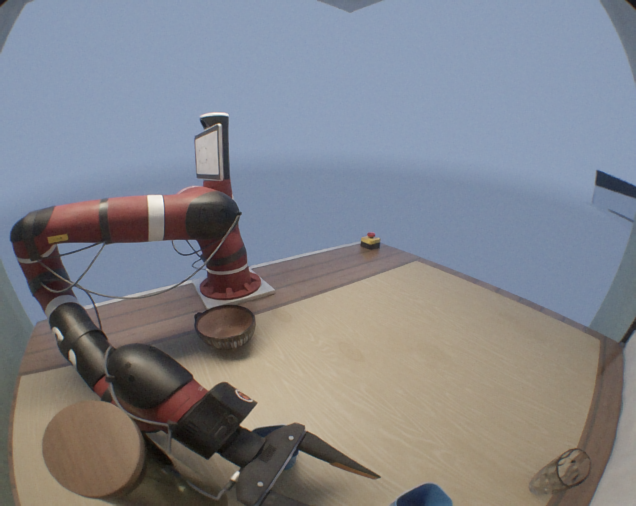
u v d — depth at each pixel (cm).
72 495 11.9
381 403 43.0
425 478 26.1
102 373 28.9
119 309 69.3
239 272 78.2
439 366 51.5
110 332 58.0
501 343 56.3
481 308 73.2
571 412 29.4
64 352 28.2
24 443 15.7
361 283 90.6
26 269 28.8
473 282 90.9
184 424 20.0
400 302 78.4
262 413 40.7
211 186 65.7
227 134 62.1
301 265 105.3
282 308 75.3
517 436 29.4
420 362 53.3
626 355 36.3
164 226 44.4
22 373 33.0
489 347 55.5
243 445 21.2
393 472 28.2
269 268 102.2
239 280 78.9
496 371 47.2
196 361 52.5
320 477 28.2
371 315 72.1
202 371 49.7
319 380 49.4
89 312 65.4
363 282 91.3
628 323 51.9
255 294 79.8
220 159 55.3
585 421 25.3
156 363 23.8
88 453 9.1
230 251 74.1
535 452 24.3
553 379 40.2
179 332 62.2
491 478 22.6
